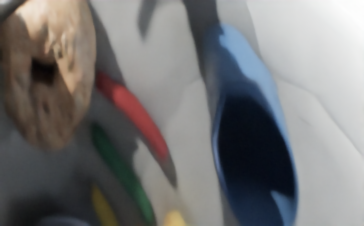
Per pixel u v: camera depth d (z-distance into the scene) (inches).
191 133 3.91
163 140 3.87
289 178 3.81
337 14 5.52
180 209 3.57
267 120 4.07
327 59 4.76
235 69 4.32
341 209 3.78
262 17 4.85
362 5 11.94
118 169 3.76
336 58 4.85
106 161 3.80
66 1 4.84
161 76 4.21
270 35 4.69
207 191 3.65
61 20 4.70
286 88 4.32
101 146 3.88
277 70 4.41
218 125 3.97
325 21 5.21
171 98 4.09
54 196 3.72
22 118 4.17
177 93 4.12
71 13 4.73
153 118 3.98
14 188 3.84
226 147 3.87
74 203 3.66
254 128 4.00
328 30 5.12
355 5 11.94
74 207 3.64
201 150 3.83
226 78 4.25
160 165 3.76
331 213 3.74
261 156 3.87
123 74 4.23
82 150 3.88
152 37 4.46
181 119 3.98
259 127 4.02
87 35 4.53
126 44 4.43
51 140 3.99
